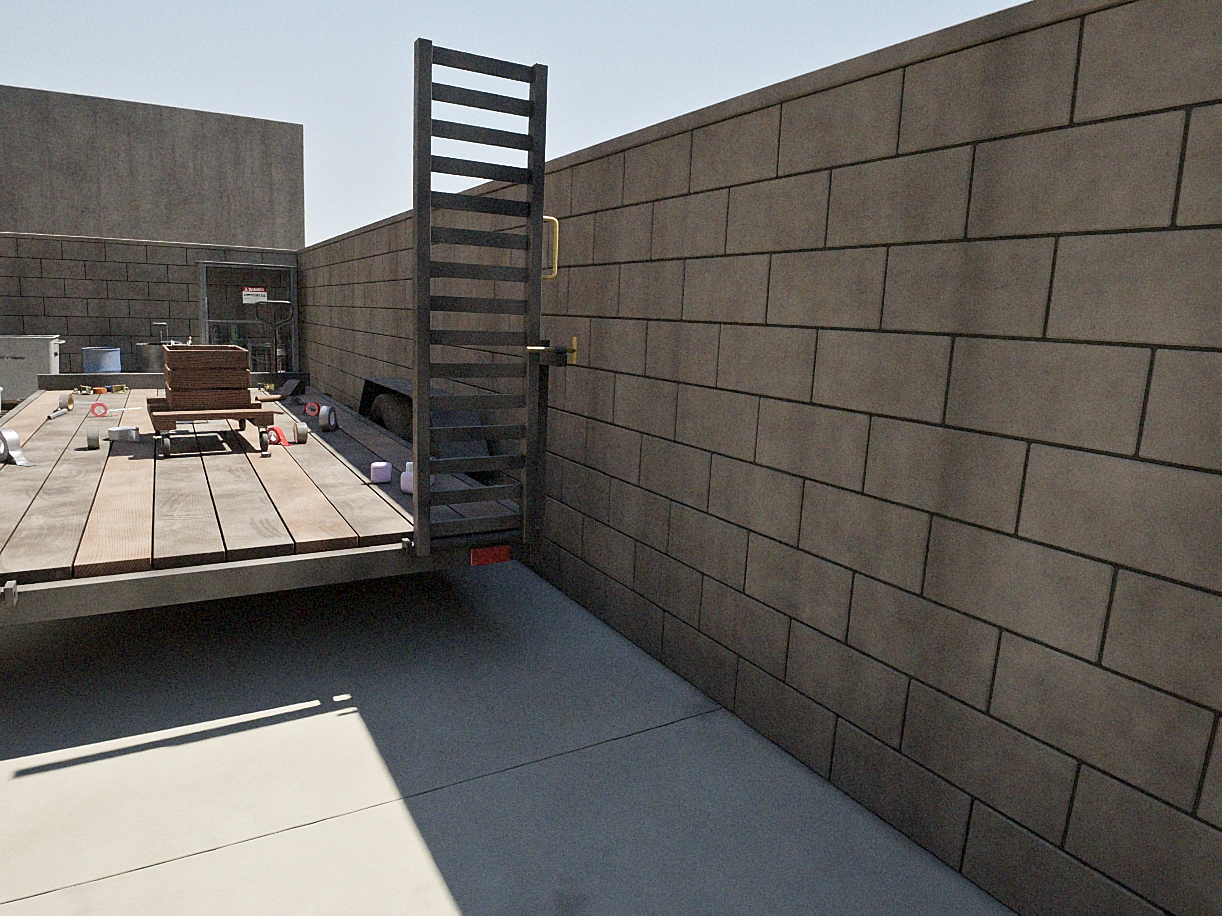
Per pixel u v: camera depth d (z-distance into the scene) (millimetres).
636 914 1524
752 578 2224
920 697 1735
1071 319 1394
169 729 2102
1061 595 1440
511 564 3661
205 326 8086
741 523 2253
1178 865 1275
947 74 1578
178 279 8365
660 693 2457
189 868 1580
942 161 1606
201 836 1681
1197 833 1248
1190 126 1203
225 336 8675
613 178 2756
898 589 1782
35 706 2172
